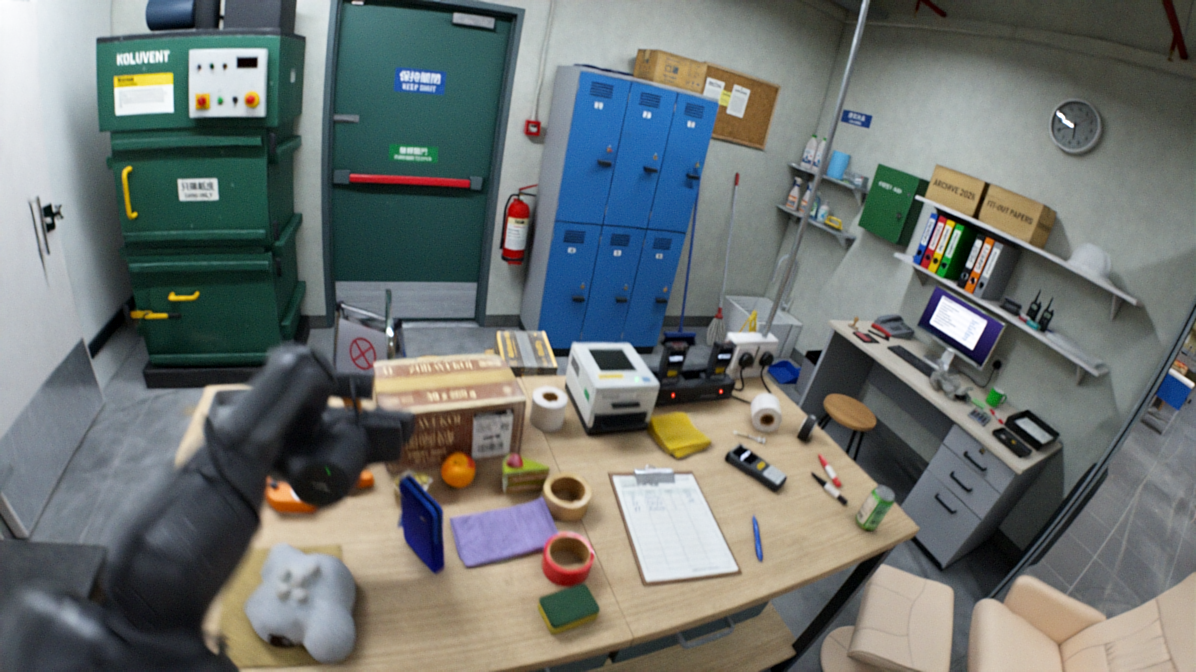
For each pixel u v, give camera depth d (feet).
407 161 9.165
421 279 10.540
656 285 10.668
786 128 11.444
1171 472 11.282
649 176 9.291
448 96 8.805
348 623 2.161
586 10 8.541
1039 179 6.691
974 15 7.237
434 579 2.681
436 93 8.692
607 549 3.151
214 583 0.975
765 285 13.875
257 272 6.954
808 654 5.363
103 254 6.479
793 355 12.976
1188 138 4.099
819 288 12.061
